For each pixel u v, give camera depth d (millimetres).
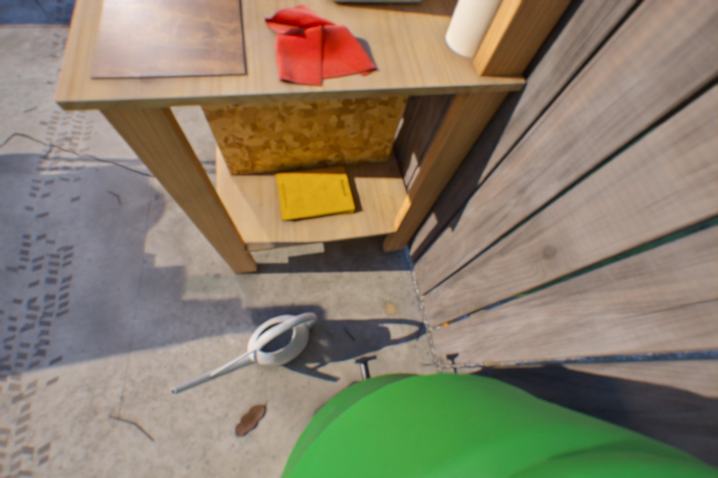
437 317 1127
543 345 624
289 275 1281
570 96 492
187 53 489
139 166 1399
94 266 1198
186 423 1029
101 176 1355
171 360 1100
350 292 1284
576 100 483
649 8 378
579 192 500
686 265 374
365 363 819
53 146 1386
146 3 523
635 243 427
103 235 1251
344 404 484
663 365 414
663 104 376
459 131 694
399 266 1358
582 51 466
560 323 574
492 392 325
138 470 965
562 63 500
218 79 479
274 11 563
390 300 1291
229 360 1123
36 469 936
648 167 400
